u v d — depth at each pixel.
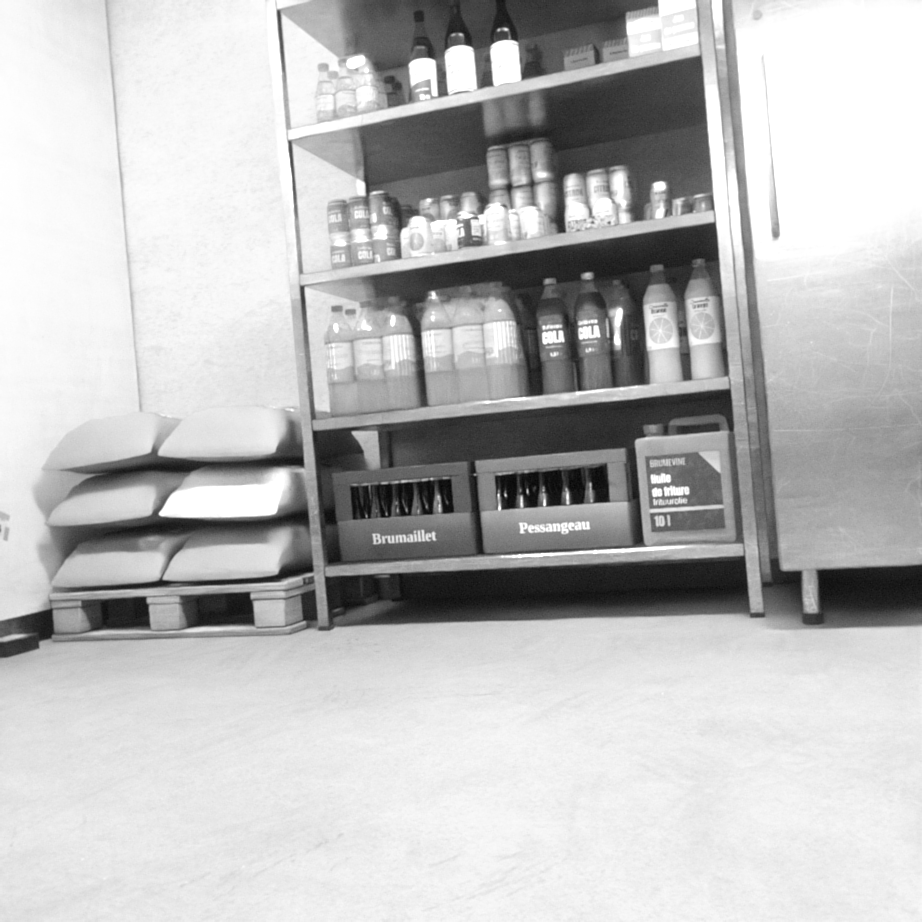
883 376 2.131
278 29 2.814
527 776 1.382
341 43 3.064
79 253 3.400
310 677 2.184
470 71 2.743
